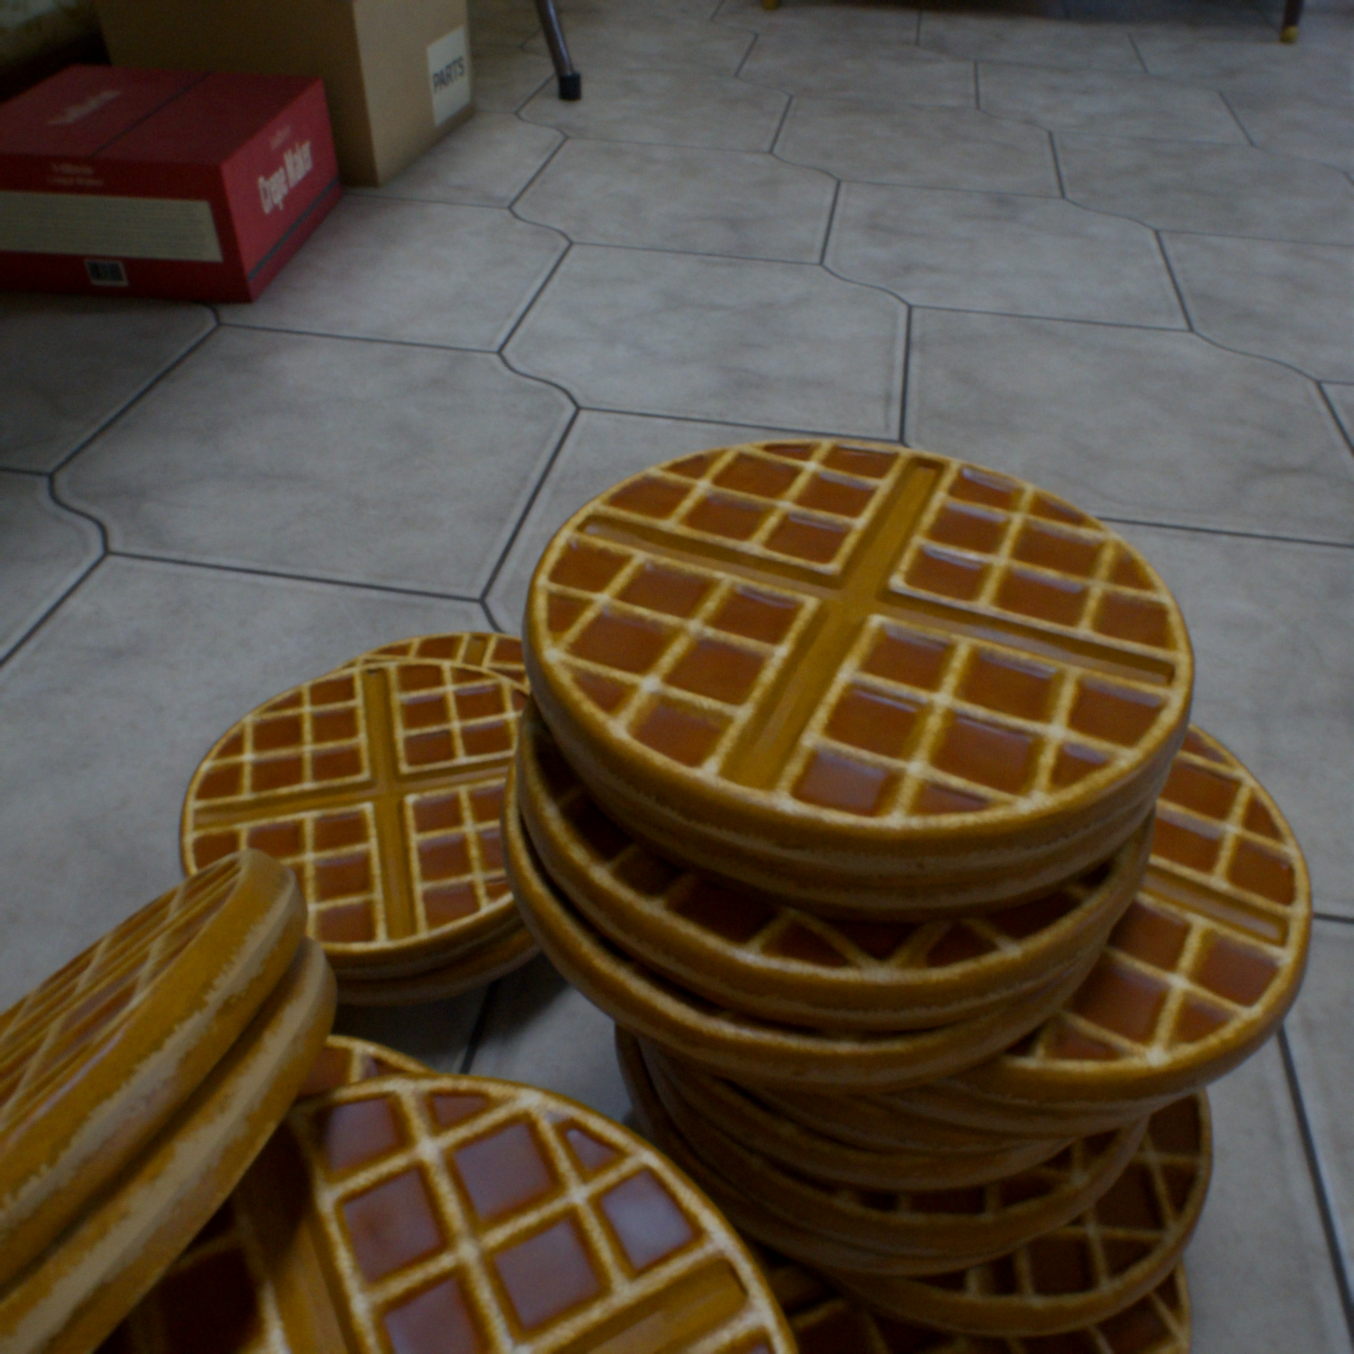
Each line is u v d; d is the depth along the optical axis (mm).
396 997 452
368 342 986
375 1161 261
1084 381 965
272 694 649
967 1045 269
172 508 787
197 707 639
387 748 520
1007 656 285
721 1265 248
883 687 274
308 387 923
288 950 244
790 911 268
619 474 836
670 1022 269
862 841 239
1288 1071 489
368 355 968
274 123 1058
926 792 249
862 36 1856
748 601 302
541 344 992
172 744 617
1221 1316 415
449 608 713
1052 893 273
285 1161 263
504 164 1344
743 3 2017
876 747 260
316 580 730
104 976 267
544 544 767
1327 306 1094
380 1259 245
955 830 239
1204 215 1272
